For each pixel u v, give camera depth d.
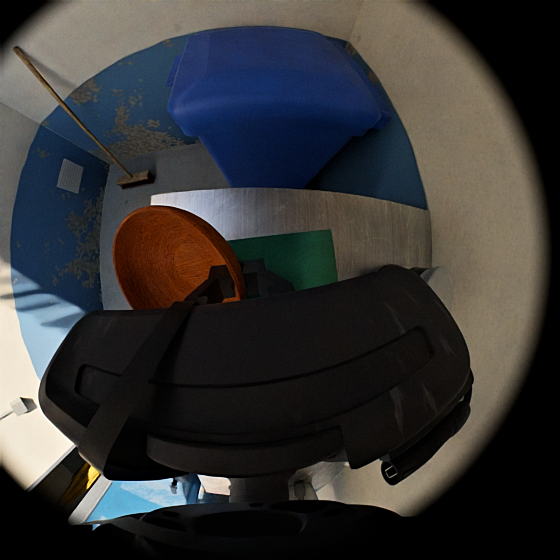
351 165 0.536
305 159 0.493
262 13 0.178
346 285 0.067
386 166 0.338
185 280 0.168
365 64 0.219
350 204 0.224
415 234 0.210
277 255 0.206
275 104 0.237
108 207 1.195
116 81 0.402
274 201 0.234
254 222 0.237
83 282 1.000
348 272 0.225
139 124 0.793
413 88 0.119
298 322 0.058
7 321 0.280
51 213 0.672
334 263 0.198
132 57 0.302
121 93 0.493
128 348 0.056
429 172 0.186
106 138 0.824
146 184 1.160
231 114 0.266
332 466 0.214
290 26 0.221
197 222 0.092
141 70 0.394
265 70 0.207
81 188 0.920
